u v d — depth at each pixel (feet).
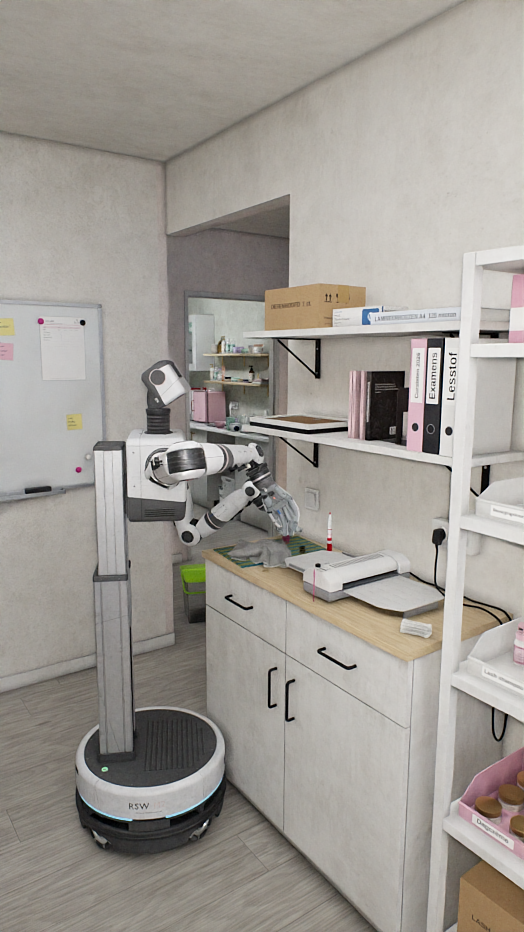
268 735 7.018
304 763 6.507
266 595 6.798
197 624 12.966
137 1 5.822
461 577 4.823
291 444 8.529
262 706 7.065
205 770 7.060
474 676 4.887
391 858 5.564
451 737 5.038
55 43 6.611
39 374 9.948
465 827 5.040
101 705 7.097
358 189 7.100
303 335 6.773
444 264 6.247
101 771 7.035
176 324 15.885
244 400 22.682
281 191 8.215
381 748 5.541
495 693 4.641
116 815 6.760
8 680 10.354
